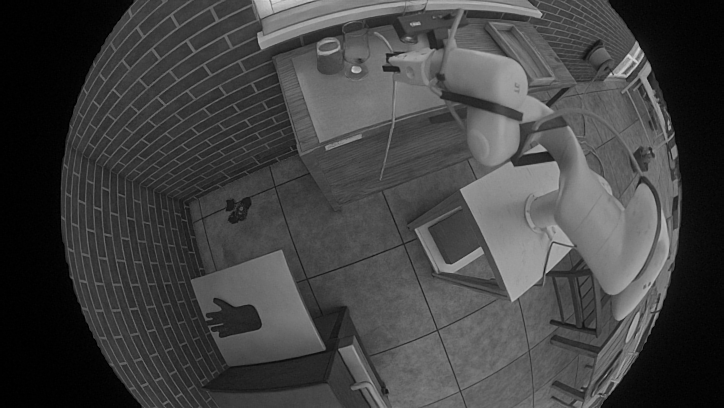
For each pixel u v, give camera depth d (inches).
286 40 29.03
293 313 29.34
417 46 30.25
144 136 29.29
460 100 12.45
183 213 57.79
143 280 31.93
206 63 25.33
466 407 53.01
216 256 60.37
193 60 23.31
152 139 31.48
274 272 30.25
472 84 11.33
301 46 31.46
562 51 49.12
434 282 60.96
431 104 28.43
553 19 33.52
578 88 76.45
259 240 61.70
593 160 69.57
